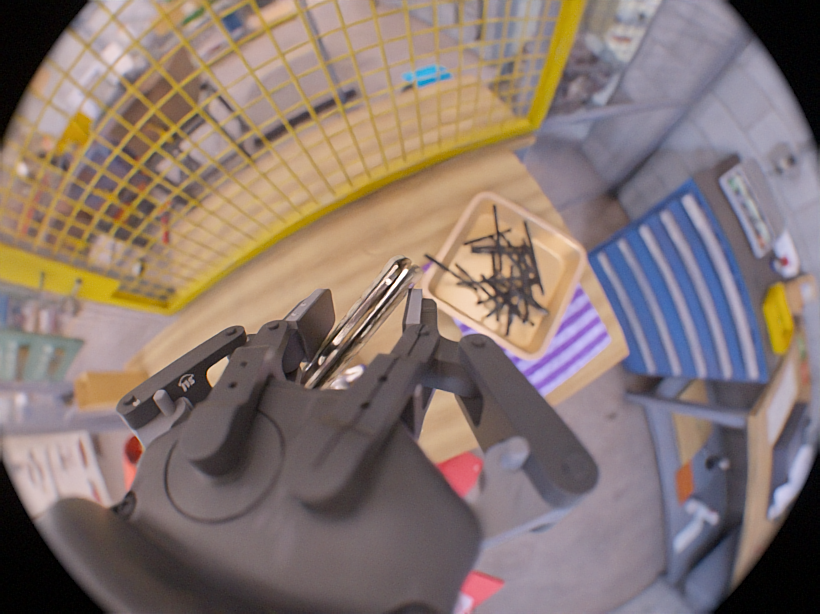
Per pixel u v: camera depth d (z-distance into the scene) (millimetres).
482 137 453
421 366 67
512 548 1054
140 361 501
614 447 1103
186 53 992
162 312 462
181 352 484
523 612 887
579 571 921
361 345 126
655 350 874
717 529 567
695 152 653
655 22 398
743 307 383
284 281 478
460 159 485
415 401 67
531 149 1512
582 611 787
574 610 808
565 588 897
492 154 480
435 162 478
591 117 462
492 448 52
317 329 115
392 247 464
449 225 460
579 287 407
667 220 589
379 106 543
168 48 1765
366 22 2158
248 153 1714
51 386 367
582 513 1040
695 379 893
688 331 630
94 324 1839
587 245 1349
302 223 478
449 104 521
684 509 731
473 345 78
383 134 520
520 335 405
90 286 250
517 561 1024
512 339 406
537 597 913
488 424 62
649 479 1000
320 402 59
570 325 398
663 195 986
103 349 1731
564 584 910
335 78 1452
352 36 2089
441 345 87
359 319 114
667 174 892
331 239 482
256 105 1858
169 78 131
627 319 1030
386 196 486
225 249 516
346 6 2411
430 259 379
